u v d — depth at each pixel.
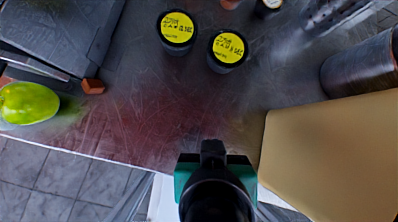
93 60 0.292
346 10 0.307
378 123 0.147
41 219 0.967
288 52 0.374
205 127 0.321
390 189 0.125
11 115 0.226
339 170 0.170
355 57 0.298
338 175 0.170
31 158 1.022
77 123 0.298
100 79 0.318
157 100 0.321
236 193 0.104
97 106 0.307
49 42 0.205
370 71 0.273
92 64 0.296
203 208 0.088
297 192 0.212
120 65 0.327
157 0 0.365
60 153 1.043
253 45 0.369
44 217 0.971
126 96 0.317
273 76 0.359
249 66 0.358
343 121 0.180
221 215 0.083
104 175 1.044
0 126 0.258
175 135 0.312
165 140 0.308
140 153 0.299
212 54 0.351
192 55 0.349
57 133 0.292
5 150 1.015
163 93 0.325
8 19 0.156
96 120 0.302
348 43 0.396
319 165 0.194
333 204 0.166
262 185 0.292
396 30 0.284
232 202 0.093
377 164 0.140
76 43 0.248
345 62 0.315
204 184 0.106
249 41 0.370
